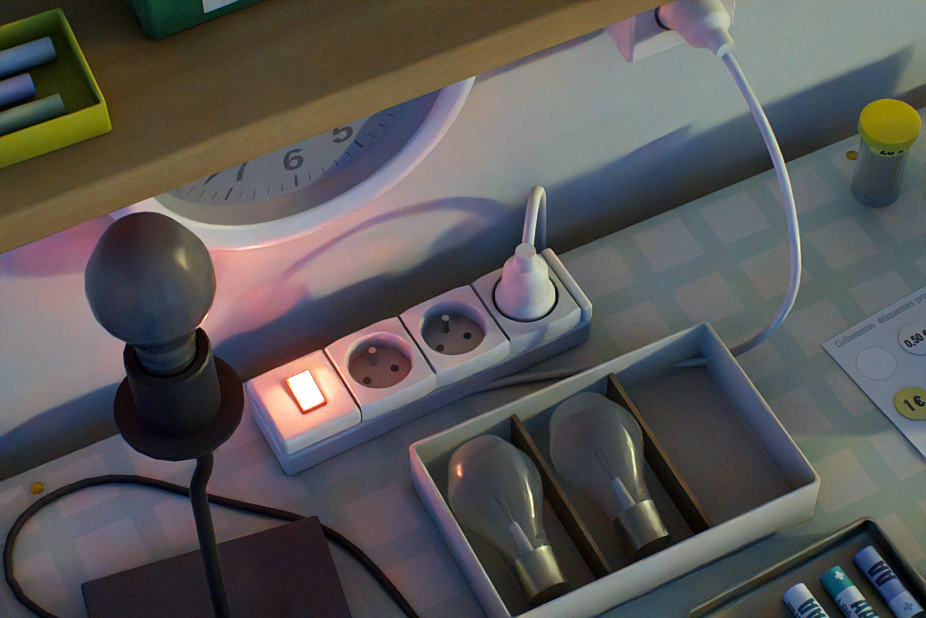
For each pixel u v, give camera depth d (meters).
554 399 1.195
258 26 0.828
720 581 1.149
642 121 1.277
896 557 1.141
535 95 1.208
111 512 1.186
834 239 1.298
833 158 1.340
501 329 1.216
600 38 1.196
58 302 1.147
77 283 1.143
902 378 1.230
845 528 1.148
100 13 0.835
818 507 1.178
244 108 0.801
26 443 1.230
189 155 0.790
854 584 1.143
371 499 1.188
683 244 1.299
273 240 1.120
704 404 1.220
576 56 1.198
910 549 1.159
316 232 1.208
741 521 1.130
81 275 1.139
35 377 1.187
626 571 1.110
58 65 0.815
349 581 1.155
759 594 1.141
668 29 1.154
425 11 0.831
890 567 1.149
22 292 1.127
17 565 1.166
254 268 1.206
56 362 1.186
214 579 1.038
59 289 1.140
